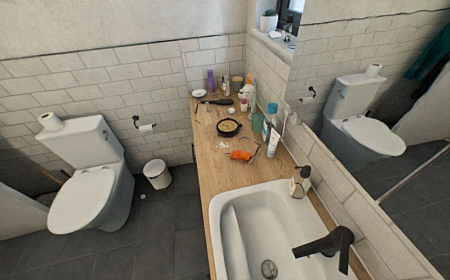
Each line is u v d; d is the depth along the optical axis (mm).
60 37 930
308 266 555
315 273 522
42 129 1162
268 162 791
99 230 1427
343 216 554
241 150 778
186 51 1110
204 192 698
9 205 1163
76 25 911
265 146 864
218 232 577
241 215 725
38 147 1348
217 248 543
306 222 585
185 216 1475
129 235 1387
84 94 1152
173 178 1759
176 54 1109
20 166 1431
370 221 456
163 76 1186
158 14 956
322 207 630
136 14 935
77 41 958
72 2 850
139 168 1771
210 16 1016
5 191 1081
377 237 445
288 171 750
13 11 826
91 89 1140
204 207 653
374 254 464
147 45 1041
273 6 925
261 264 614
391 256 417
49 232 1436
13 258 1311
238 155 774
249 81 1014
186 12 977
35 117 1186
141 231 1405
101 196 1149
